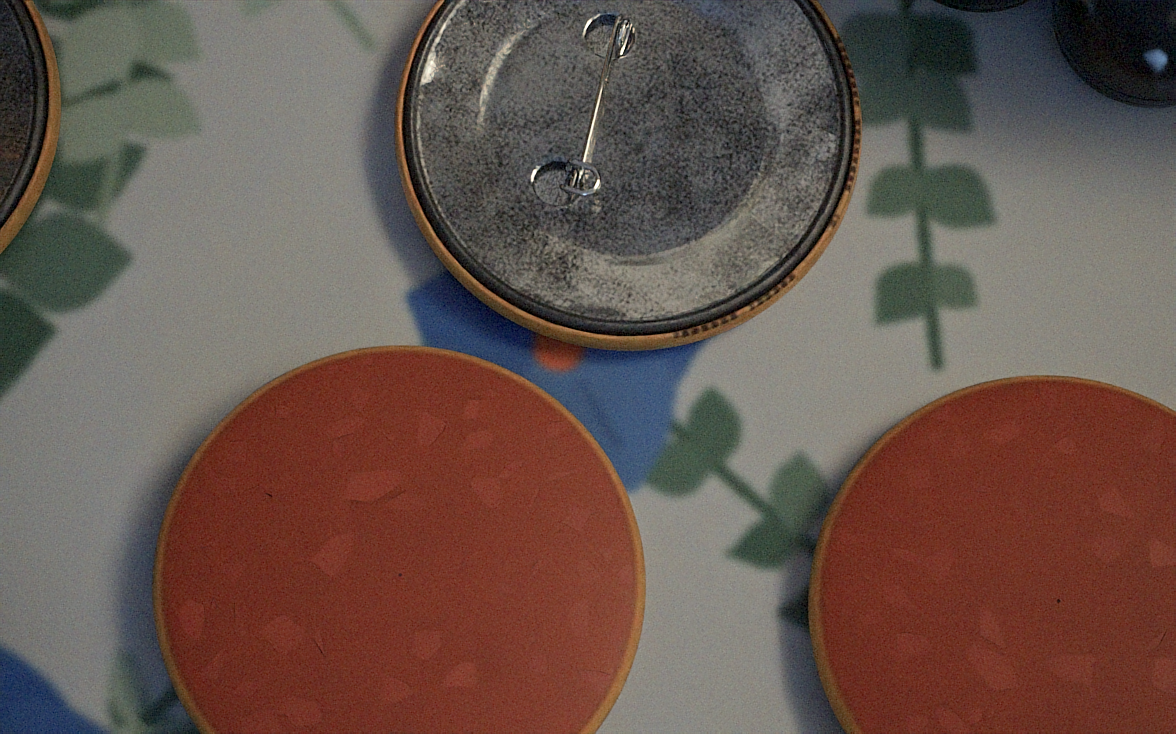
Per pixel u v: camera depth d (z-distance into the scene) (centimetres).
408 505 42.0
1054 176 44.9
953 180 44.8
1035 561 42.0
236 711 41.1
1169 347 44.1
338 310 44.0
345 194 44.6
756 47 44.7
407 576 41.7
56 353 43.7
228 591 41.6
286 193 44.6
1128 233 44.6
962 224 44.6
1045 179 44.8
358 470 42.2
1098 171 44.9
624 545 42.3
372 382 42.7
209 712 41.1
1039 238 44.6
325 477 42.1
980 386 43.2
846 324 44.1
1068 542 42.1
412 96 44.1
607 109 44.4
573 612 41.8
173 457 43.3
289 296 44.1
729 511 43.2
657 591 42.8
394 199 44.6
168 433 43.4
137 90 45.0
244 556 41.7
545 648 41.6
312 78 45.1
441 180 43.8
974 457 42.6
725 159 44.2
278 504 41.9
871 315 44.1
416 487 42.1
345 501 42.0
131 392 43.6
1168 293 44.3
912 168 44.9
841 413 43.7
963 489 42.4
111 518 43.0
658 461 43.4
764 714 42.3
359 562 41.7
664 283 43.5
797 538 43.1
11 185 43.6
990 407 42.9
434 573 41.8
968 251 44.5
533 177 44.1
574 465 42.5
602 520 42.3
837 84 44.3
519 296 43.2
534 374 43.8
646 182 44.1
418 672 41.3
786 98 44.4
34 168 43.9
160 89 45.0
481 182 44.0
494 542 42.0
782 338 44.0
